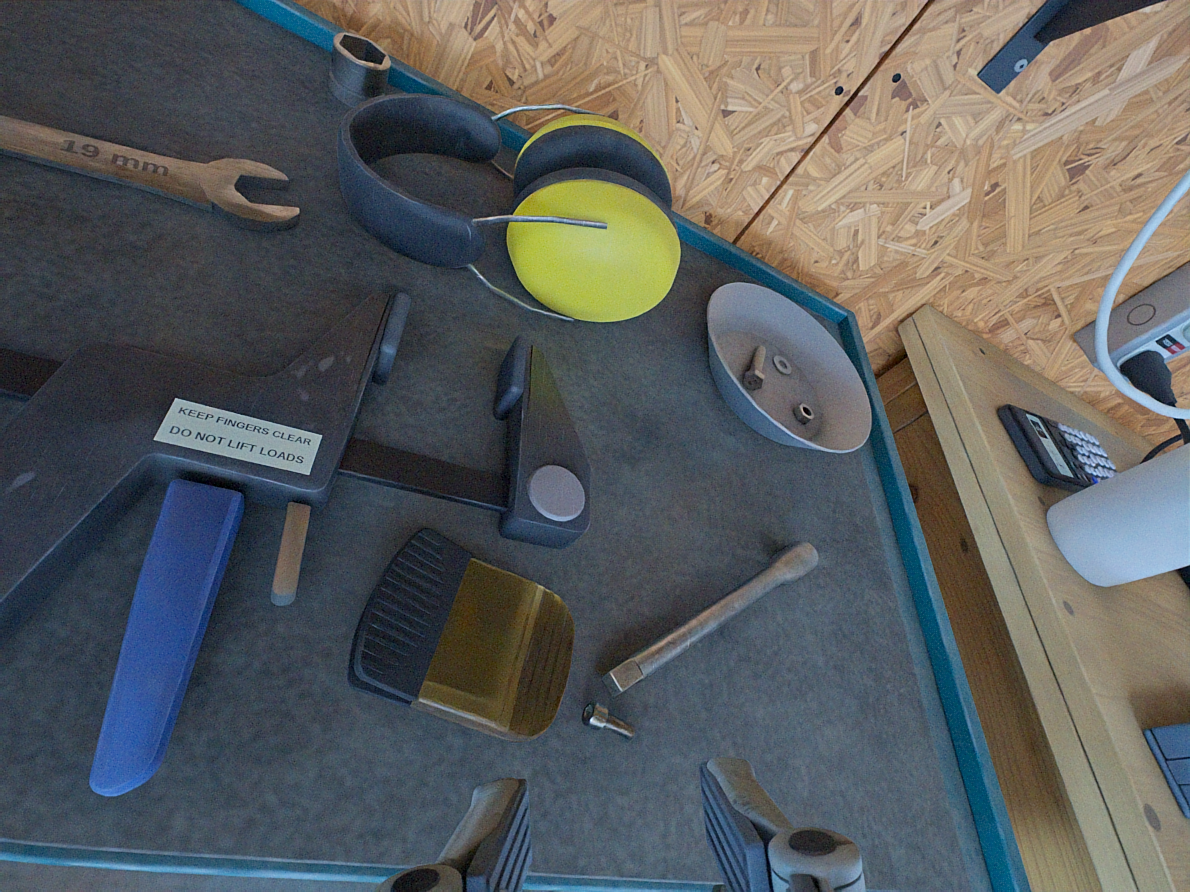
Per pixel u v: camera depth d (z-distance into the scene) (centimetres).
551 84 41.8
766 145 44.6
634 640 25.5
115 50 28.3
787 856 9.8
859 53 39.2
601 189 28.7
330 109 33.9
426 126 33.5
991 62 38.9
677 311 40.9
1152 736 33.7
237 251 25.8
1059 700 35.3
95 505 16.5
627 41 39.4
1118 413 67.2
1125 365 53.8
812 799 25.7
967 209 47.9
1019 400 54.1
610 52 39.9
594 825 20.7
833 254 52.1
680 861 21.6
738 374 39.0
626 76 41.1
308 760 17.7
